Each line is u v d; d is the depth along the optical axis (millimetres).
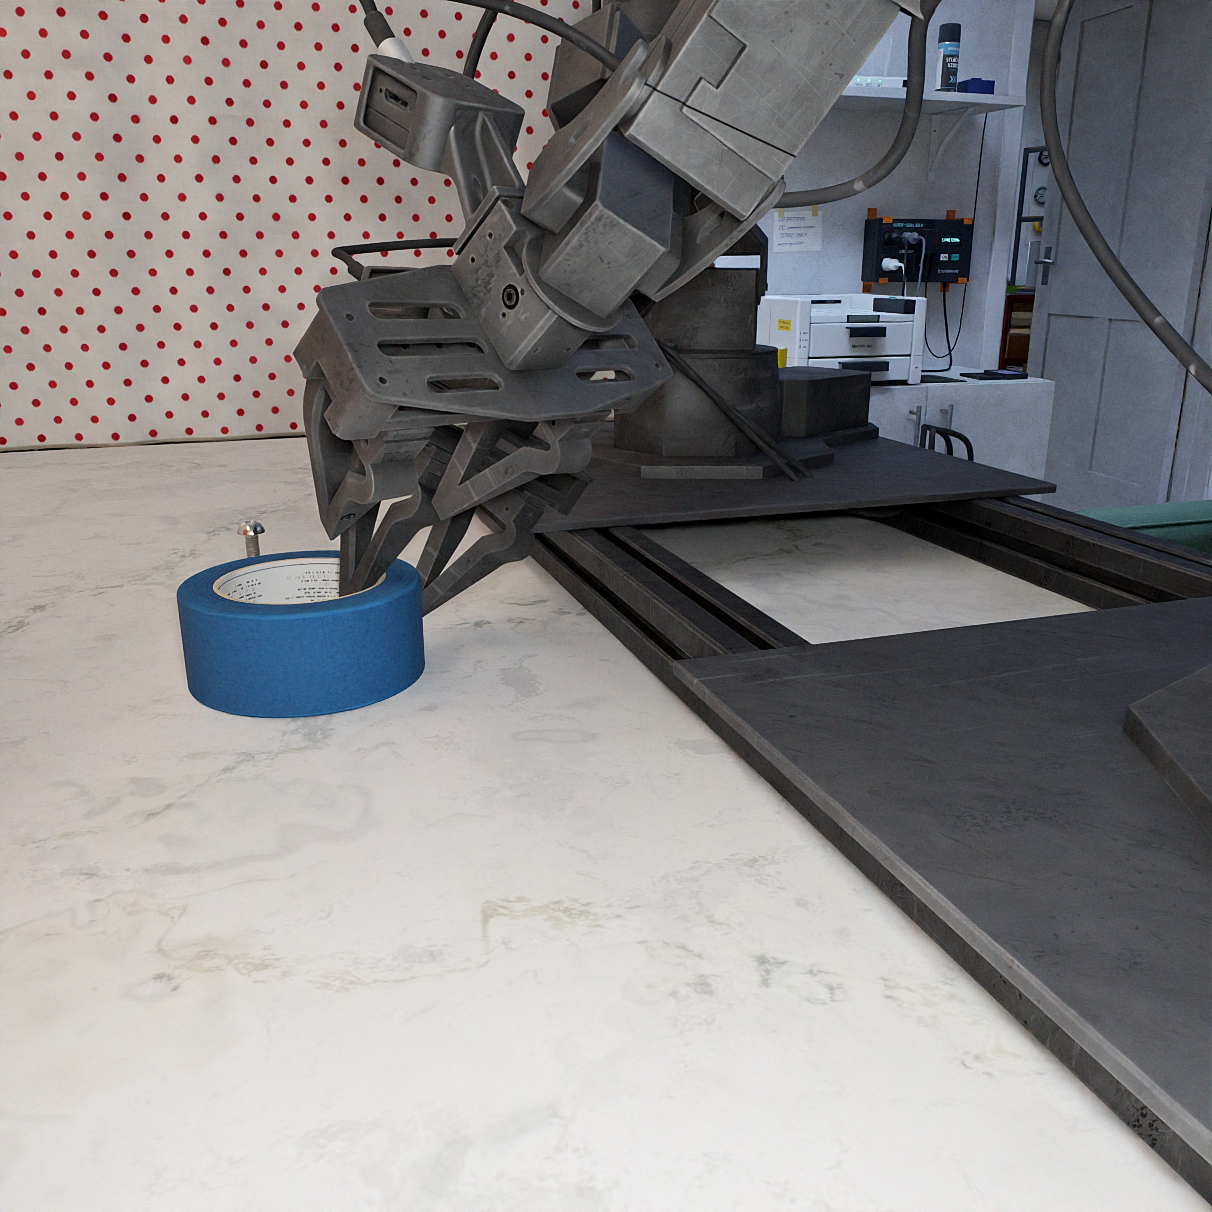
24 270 1119
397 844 379
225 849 375
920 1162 245
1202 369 326
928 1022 290
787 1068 274
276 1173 242
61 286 1130
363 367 338
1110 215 4039
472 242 378
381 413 348
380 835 385
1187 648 432
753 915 338
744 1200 235
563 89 505
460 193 377
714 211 357
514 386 378
